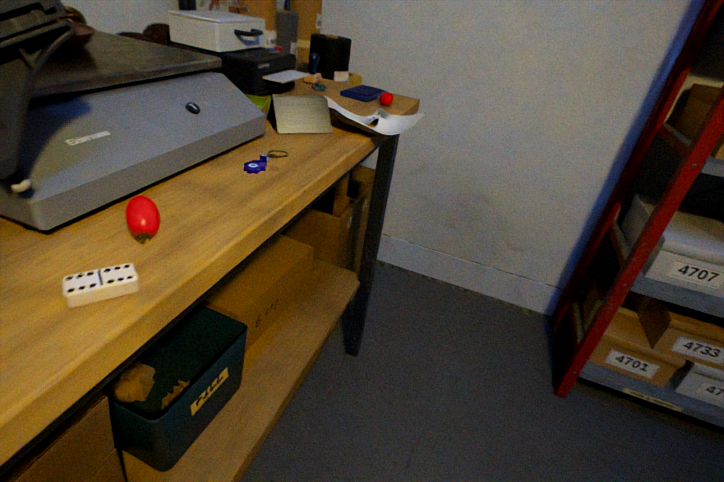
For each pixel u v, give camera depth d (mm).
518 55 1402
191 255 372
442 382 1407
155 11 1059
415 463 1152
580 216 1561
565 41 1338
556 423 1326
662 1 1212
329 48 1132
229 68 820
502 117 1506
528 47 1381
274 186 514
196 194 470
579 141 1451
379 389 1348
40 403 245
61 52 502
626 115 1368
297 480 1071
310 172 565
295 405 1257
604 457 1245
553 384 1464
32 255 344
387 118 782
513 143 1531
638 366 1325
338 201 1488
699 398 1300
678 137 1164
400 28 1495
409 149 1684
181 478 736
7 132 299
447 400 1346
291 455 1125
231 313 917
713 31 1201
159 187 473
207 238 398
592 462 1225
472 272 1816
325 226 1365
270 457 1113
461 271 1834
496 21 1381
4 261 333
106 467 607
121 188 417
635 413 1402
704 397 1293
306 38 1465
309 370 1376
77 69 460
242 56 819
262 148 618
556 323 1736
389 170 1093
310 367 1387
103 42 607
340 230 1353
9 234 363
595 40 1309
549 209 1591
